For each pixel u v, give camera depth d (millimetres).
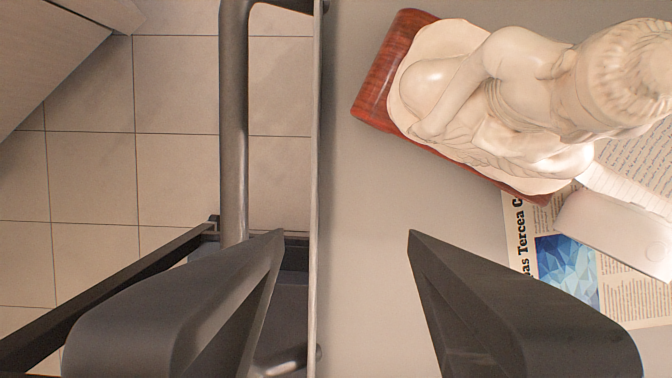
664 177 375
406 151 386
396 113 306
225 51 314
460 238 394
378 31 374
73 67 1134
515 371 70
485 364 104
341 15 374
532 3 364
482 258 108
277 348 1017
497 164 285
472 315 88
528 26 366
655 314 392
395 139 385
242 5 312
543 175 280
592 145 269
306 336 1008
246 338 111
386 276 402
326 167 392
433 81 269
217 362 106
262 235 133
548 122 209
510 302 81
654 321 393
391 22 372
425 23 319
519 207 387
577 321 72
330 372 418
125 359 69
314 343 391
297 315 1003
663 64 133
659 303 391
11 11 833
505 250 393
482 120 260
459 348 108
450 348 108
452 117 264
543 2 363
